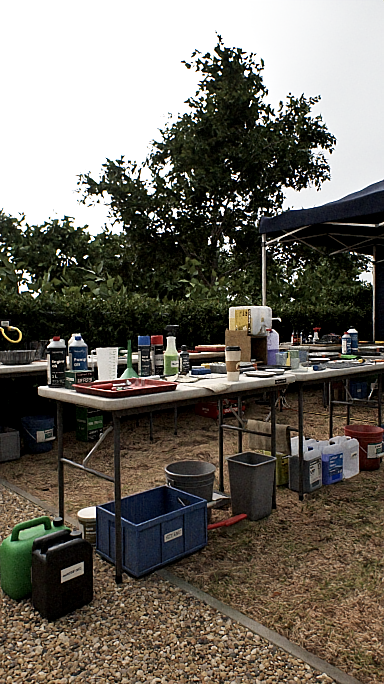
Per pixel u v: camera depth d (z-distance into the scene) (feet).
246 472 8.155
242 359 9.815
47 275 35.010
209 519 8.168
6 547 6.031
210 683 4.551
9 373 10.982
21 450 13.081
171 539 6.752
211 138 63.970
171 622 5.484
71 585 5.663
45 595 5.514
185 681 4.580
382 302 26.543
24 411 14.289
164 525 6.659
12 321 14.196
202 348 16.135
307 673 4.657
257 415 17.678
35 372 11.407
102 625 5.431
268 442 9.592
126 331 16.836
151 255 73.877
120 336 16.829
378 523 8.073
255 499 8.135
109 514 6.751
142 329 17.224
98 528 7.008
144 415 17.864
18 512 8.735
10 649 5.070
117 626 5.404
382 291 26.533
